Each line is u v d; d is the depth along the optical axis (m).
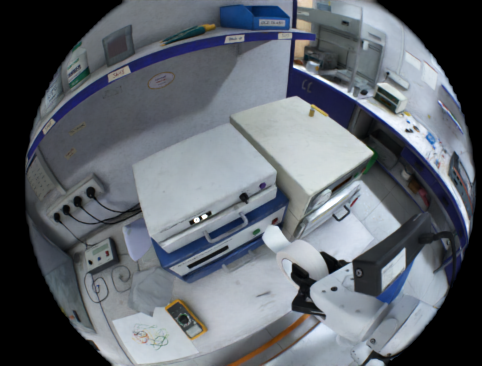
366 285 0.107
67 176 0.435
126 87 0.407
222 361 0.906
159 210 0.369
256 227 0.502
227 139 0.494
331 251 0.638
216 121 0.687
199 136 0.505
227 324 0.495
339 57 1.836
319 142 0.534
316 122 0.595
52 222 0.429
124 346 0.375
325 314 0.183
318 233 0.683
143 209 0.370
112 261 0.561
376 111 1.340
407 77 1.200
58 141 0.339
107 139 0.476
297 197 0.474
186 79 0.504
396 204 1.655
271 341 0.870
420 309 0.090
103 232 0.669
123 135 0.507
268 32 0.309
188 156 0.459
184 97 0.546
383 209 1.628
